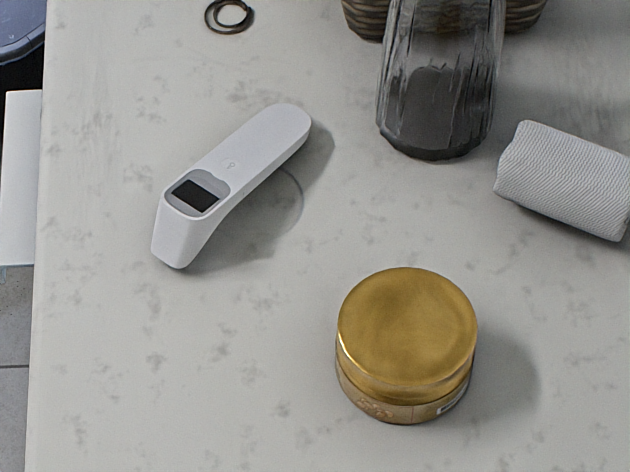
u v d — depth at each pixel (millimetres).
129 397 1037
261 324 1052
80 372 1051
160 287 1076
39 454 1025
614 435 983
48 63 1185
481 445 991
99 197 1118
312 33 1166
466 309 982
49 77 1178
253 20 1179
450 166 1095
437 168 1095
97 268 1089
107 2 1205
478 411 1002
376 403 989
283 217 1091
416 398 974
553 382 1006
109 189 1120
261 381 1031
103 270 1088
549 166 1020
